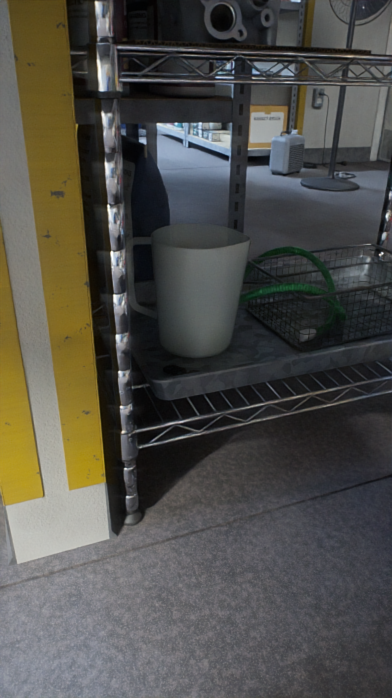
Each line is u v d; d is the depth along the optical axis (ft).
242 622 2.048
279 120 11.667
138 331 3.056
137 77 1.658
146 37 3.816
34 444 2.028
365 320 3.239
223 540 2.402
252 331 3.092
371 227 7.277
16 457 2.024
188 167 11.235
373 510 2.588
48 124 1.567
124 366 2.088
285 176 10.570
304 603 2.127
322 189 9.415
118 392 2.141
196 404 3.364
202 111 3.347
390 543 2.409
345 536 2.439
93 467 2.180
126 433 2.232
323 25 10.882
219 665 1.898
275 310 3.368
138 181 3.488
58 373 1.935
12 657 1.905
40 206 1.660
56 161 1.620
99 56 1.582
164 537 2.409
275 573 2.251
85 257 1.785
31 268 1.740
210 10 2.085
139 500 2.611
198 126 13.261
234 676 1.865
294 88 11.306
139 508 2.563
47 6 1.440
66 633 1.991
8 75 1.482
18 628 2.004
